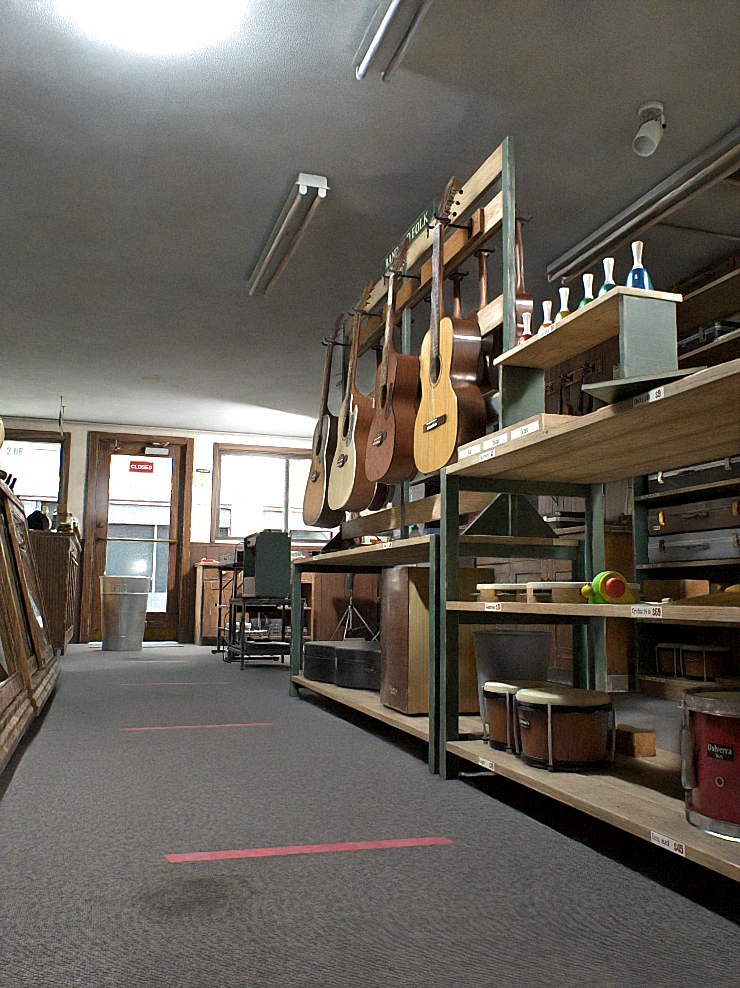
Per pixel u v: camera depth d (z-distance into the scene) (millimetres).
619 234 3708
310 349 5785
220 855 1542
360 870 1470
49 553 5971
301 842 1633
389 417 3013
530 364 2412
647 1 2388
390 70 2579
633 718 3425
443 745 2232
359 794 2038
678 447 1859
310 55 2646
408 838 1670
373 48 2478
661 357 1865
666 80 2749
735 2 2387
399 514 3367
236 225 3866
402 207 3666
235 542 8659
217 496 8654
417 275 3240
